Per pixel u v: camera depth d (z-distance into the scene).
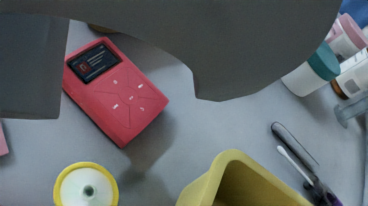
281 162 0.230
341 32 0.419
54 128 0.134
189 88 0.209
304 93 0.303
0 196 0.102
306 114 0.300
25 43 0.065
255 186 0.142
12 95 0.058
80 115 0.147
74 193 0.109
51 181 0.120
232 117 0.221
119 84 0.156
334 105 0.367
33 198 0.111
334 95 0.387
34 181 0.115
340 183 0.275
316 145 0.280
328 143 0.300
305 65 0.275
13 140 0.118
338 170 0.285
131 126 0.148
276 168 0.222
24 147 0.120
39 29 0.072
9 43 0.059
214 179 0.116
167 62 0.209
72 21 0.175
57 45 0.089
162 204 0.149
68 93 0.146
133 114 0.152
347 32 0.412
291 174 0.230
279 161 0.229
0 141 0.110
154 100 0.166
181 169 0.169
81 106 0.146
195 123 0.195
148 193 0.148
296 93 0.303
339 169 0.288
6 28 0.058
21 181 0.111
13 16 0.061
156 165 0.160
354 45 0.416
